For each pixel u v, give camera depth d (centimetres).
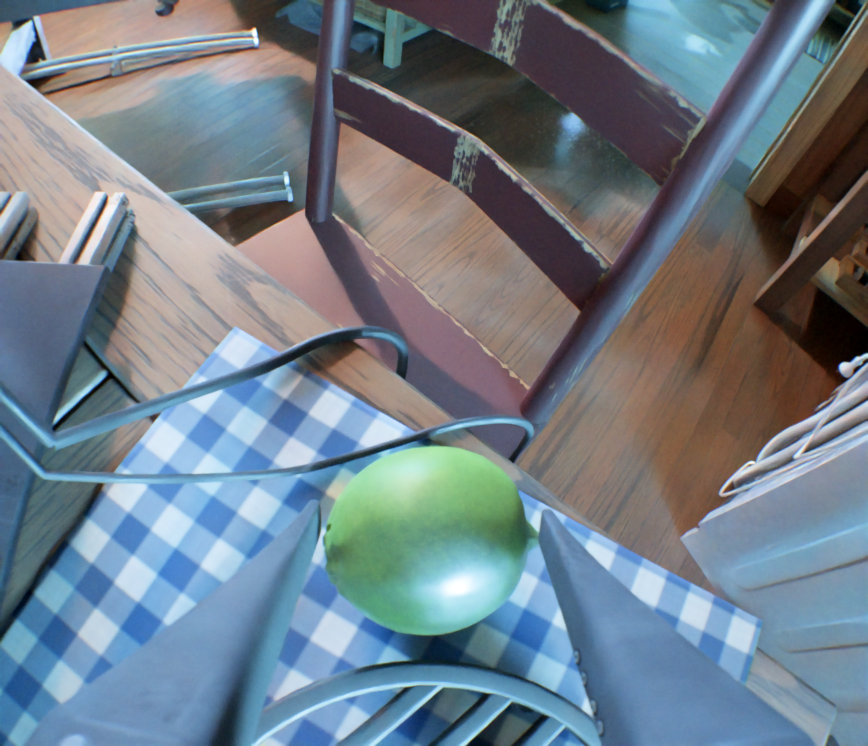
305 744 16.7
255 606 11.4
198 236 26.6
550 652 19.3
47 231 25.7
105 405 21.7
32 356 19.3
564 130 159.0
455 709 17.9
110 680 8.3
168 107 143.8
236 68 156.5
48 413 18.4
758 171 155.3
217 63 157.4
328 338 24.0
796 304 137.9
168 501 20.1
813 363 128.3
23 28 125.5
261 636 10.7
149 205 27.3
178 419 21.8
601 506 102.5
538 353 117.4
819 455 66.8
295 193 131.2
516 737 17.6
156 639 9.7
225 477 19.5
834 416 84.7
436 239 129.3
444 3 39.5
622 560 21.4
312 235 66.7
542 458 105.8
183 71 153.7
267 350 23.9
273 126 143.3
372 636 18.9
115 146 133.7
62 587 17.7
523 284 126.1
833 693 75.3
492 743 17.5
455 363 60.4
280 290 25.6
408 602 15.0
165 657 9.2
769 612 84.3
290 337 24.4
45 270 21.4
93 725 7.2
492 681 16.9
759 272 141.5
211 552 19.5
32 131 29.5
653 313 127.6
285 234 66.3
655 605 20.6
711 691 8.8
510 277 126.6
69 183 27.5
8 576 15.6
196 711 8.0
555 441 107.9
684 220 34.6
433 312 63.3
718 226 148.1
